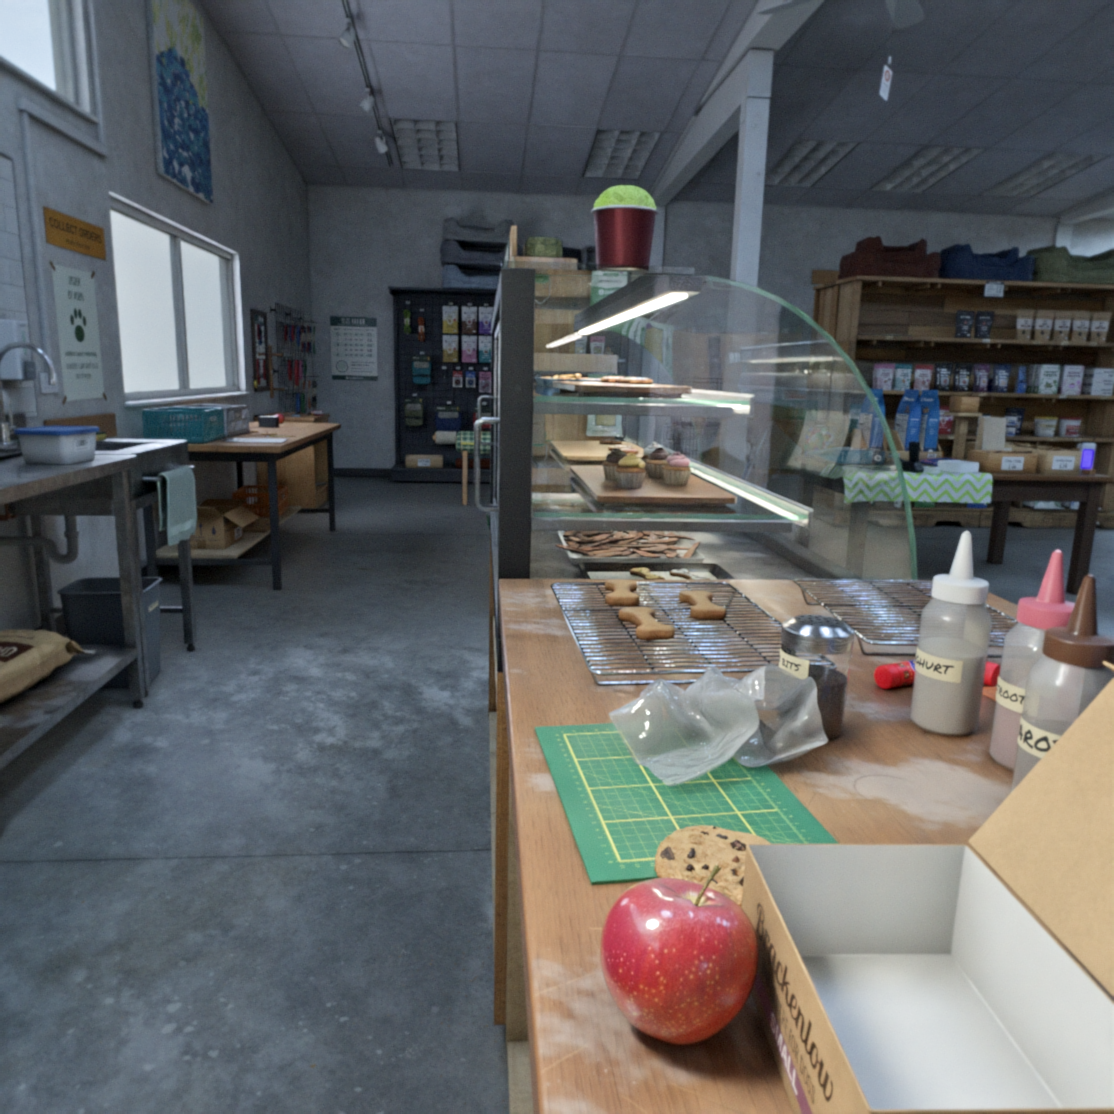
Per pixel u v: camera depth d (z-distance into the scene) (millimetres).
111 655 2939
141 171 4735
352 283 9371
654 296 1391
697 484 1608
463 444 7905
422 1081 1496
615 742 735
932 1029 420
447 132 7906
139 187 4709
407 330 9280
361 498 8187
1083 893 386
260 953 1812
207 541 4849
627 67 6528
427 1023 1629
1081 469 5087
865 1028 419
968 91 6843
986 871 440
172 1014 1636
